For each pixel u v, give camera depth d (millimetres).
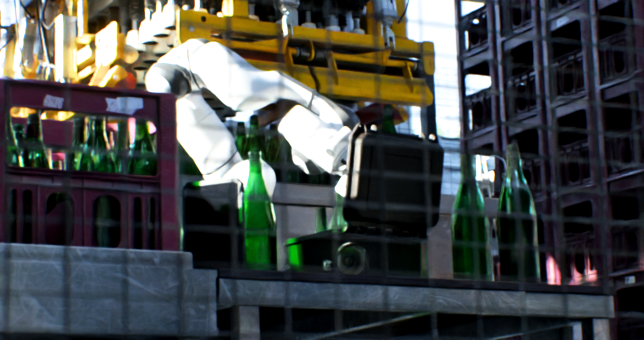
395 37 5533
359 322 3617
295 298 3225
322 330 3761
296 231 4958
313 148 3803
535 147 7125
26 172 3101
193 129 4044
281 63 1482
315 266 3585
